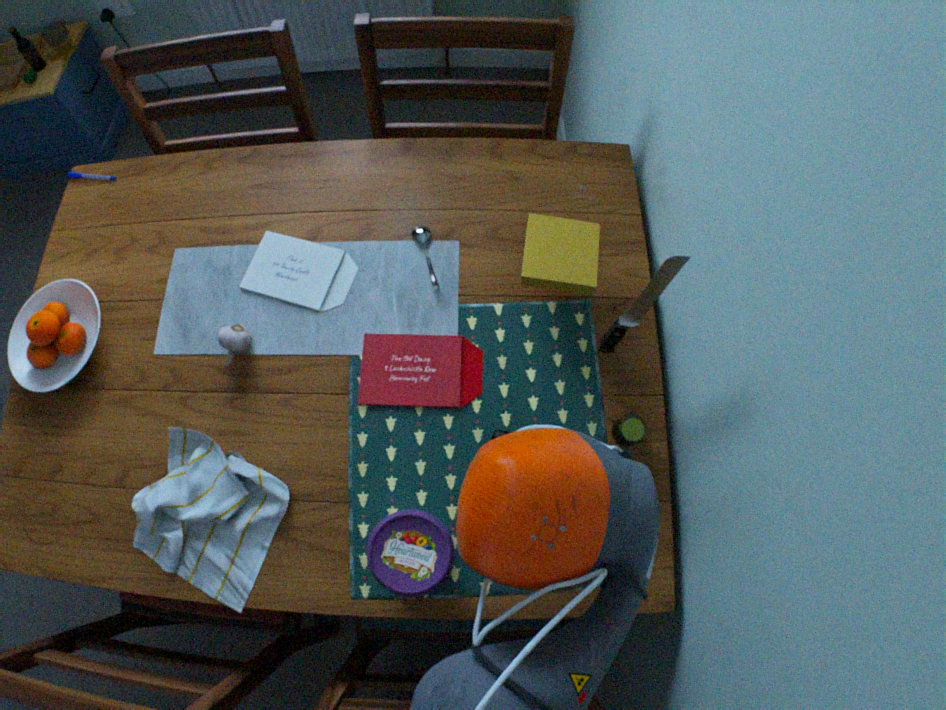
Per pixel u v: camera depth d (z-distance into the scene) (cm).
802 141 48.3
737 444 64.9
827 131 43.9
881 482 37.9
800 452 50.6
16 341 86.2
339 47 185.2
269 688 137.7
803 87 46.8
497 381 87.9
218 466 81.5
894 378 36.9
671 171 86.5
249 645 141.4
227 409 86.3
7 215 187.4
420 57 201.2
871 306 39.7
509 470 37.7
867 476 39.8
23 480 81.7
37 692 58.3
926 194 32.3
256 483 80.1
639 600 39.6
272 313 91.3
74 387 87.2
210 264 94.3
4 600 141.4
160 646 140.1
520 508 36.7
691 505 78.8
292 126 196.9
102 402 86.4
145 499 78.3
